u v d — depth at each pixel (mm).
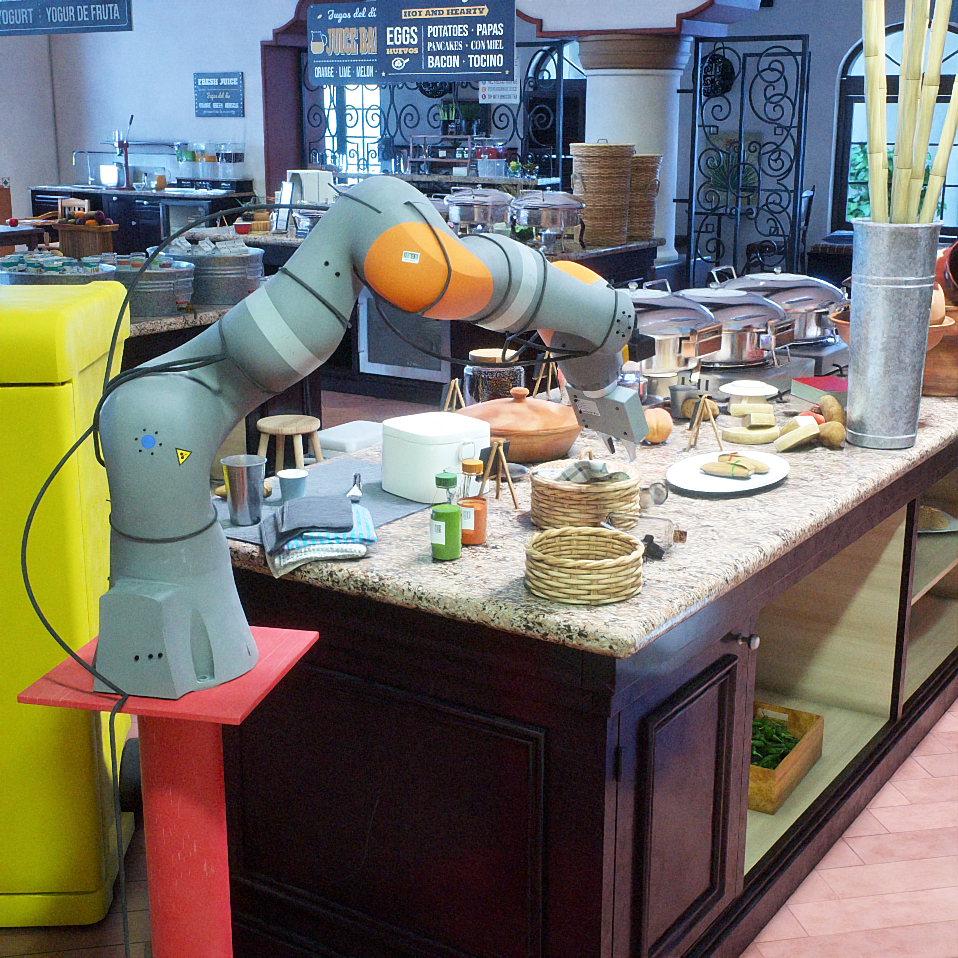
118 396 1911
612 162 8045
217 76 13223
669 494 2917
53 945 2949
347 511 2570
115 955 2915
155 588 1948
